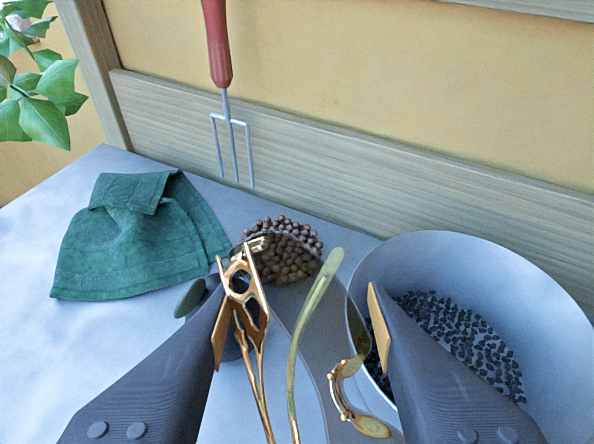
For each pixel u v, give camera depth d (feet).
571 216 1.324
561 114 1.235
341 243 1.724
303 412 1.202
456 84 1.321
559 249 1.427
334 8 1.341
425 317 1.381
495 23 1.158
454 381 0.333
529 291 1.259
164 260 1.577
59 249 1.664
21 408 1.194
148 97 1.912
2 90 0.990
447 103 1.376
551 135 1.289
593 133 1.229
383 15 1.284
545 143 1.314
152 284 1.495
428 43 1.277
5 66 1.037
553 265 1.483
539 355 1.226
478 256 1.343
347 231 1.779
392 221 1.711
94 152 2.193
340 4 1.323
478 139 1.410
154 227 1.665
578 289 1.502
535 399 1.182
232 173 1.997
